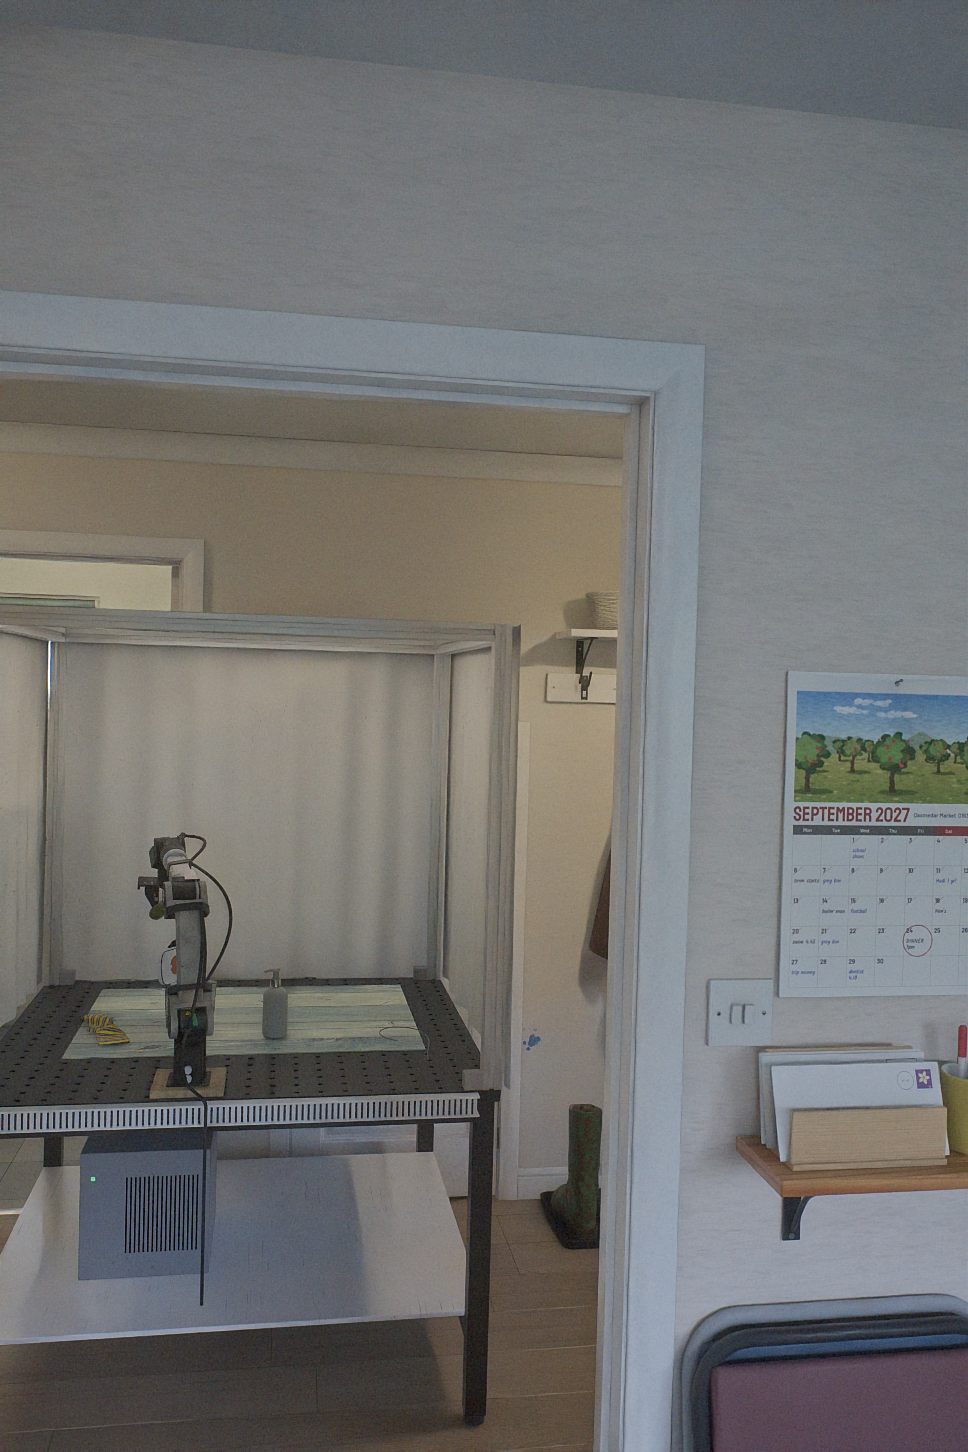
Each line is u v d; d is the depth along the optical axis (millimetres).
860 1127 1460
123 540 3618
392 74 1451
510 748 2747
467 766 3325
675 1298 1539
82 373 1445
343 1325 3083
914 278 1569
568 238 1492
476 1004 3121
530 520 3838
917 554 1580
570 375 1487
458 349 1457
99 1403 2721
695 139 1515
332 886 3639
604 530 3879
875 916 1575
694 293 1521
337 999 3379
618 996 1577
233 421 3426
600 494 3873
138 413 3357
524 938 3873
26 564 5963
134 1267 2820
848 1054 1539
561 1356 2966
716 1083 1555
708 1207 1558
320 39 1397
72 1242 2990
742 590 1542
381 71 1449
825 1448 1492
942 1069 1546
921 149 1565
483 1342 2673
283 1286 2799
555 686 3848
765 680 1551
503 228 1478
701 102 1515
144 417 3405
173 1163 2829
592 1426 2685
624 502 1580
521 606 3841
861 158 1552
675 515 1508
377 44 1405
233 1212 3185
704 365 1510
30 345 1385
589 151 1493
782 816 1560
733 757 1547
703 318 1523
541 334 1473
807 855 1558
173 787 3564
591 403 1549
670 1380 1539
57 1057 2798
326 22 1361
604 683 3875
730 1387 1489
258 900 3610
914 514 1578
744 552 1541
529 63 1438
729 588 1539
